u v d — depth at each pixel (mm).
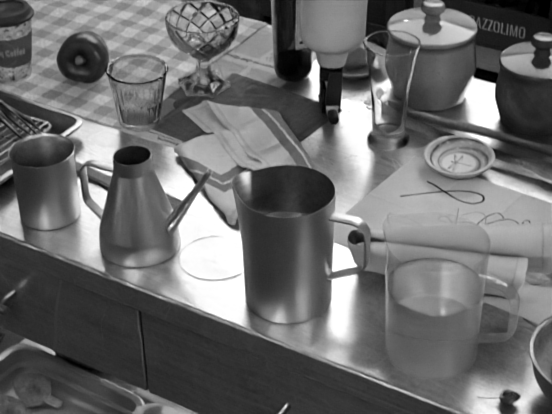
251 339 1468
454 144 1761
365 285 1529
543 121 1778
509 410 1343
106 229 1564
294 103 1902
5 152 1804
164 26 2127
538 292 1509
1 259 1718
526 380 1382
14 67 1956
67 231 1639
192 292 1526
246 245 1439
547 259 1422
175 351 1609
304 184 1480
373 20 3736
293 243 1402
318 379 1439
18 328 1781
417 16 1864
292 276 1429
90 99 1923
